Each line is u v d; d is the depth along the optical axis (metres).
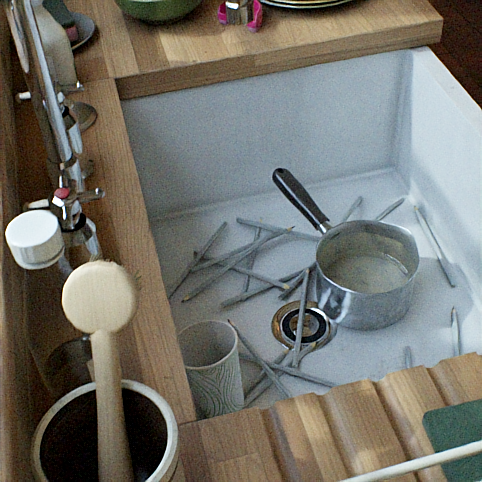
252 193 1.215
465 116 0.975
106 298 0.480
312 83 1.101
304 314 1.027
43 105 0.684
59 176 0.681
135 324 0.699
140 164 1.121
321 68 1.088
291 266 1.108
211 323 0.903
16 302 0.665
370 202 1.199
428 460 0.451
